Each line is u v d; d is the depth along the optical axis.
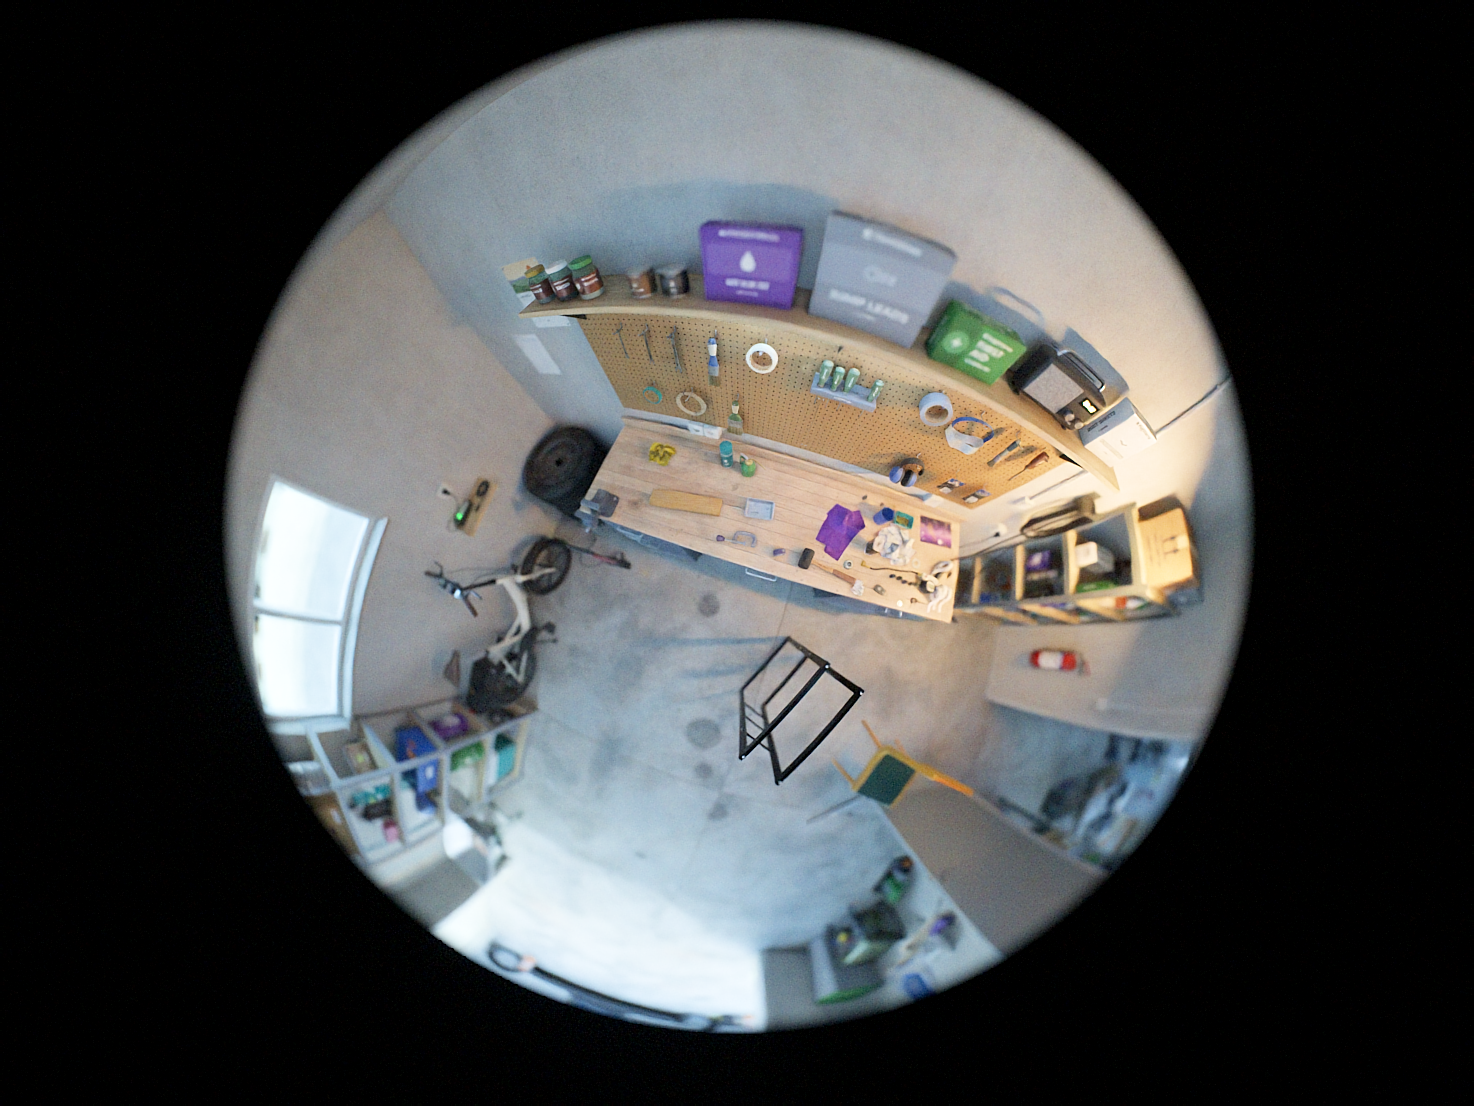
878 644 1.973
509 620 1.894
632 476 1.436
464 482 1.259
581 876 1.179
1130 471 0.457
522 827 1.323
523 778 1.532
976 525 1.352
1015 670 1.557
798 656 1.963
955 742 1.645
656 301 0.557
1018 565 1.239
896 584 1.250
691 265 0.584
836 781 1.618
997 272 0.320
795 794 1.593
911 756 1.645
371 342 0.440
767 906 1.134
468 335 0.924
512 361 1.180
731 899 1.178
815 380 0.860
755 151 0.264
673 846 1.408
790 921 1.029
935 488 1.176
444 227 0.336
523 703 1.781
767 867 1.331
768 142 0.239
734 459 1.462
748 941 0.901
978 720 1.690
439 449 1.028
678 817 1.518
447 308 0.727
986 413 0.675
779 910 1.106
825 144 0.220
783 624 2.042
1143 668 0.485
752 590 2.125
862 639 1.990
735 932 0.971
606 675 1.904
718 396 1.114
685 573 2.167
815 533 1.334
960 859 0.651
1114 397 0.341
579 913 0.927
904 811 1.278
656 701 1.851
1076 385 0.337
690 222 0.457
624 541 2.248
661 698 1.860
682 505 1.341
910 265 0.331
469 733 1.188
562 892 1.040
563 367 1.175
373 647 0.703
